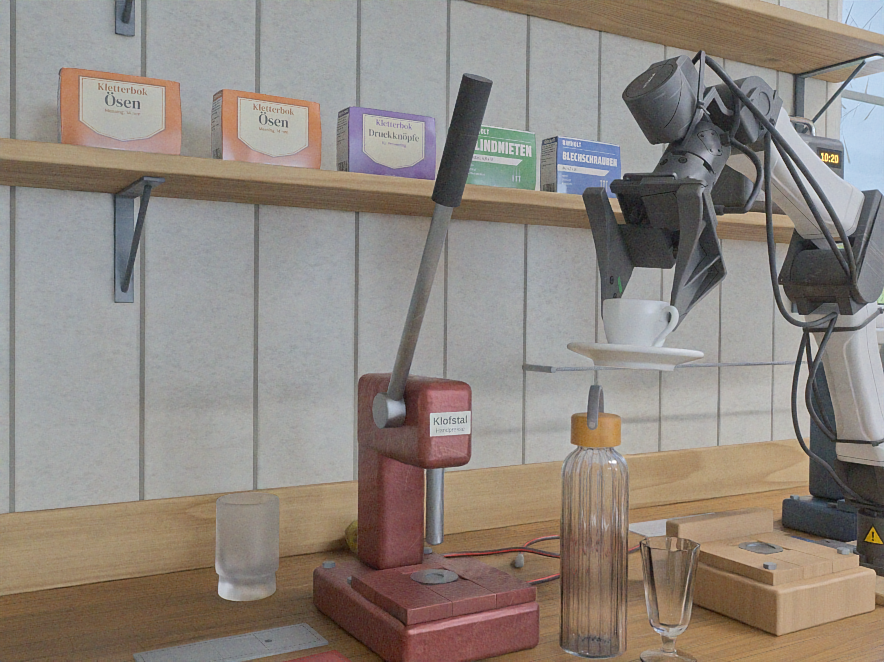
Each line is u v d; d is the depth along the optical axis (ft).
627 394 4.837
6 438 3.289
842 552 3.180
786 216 4.488
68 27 3.369
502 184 3.749
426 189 3.424
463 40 4.262
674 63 2.648
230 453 3.721
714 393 5.181
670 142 2.719
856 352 3.258
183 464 3.622
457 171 2.467
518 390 4.467
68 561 3.338
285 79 3.811
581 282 4.659
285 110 3.264
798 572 3.012
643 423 4.901
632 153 4.820
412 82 4.124
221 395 3.697
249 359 3.755
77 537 3.353
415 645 2.539
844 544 3.797
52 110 3.346
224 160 3.023
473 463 4.339
